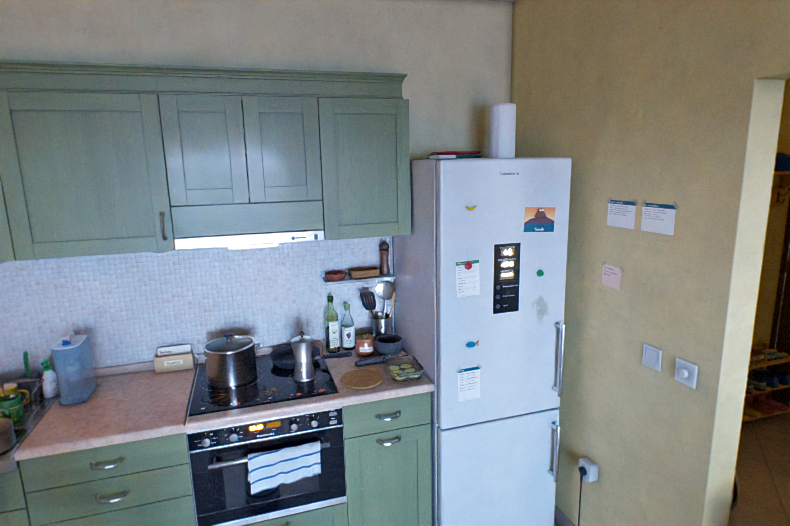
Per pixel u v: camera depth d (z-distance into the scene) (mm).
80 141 1780
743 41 1410
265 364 2328
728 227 1499
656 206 1754
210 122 1898
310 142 2017
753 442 3176
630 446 1974
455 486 2164
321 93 2012
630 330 1923
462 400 2092
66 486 1741
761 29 1360
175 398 2013
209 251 2303
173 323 2313
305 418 1968
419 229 2150
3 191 1737
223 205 1961
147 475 1820
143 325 2276
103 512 1801
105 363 2256
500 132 2200
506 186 1969
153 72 1812
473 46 2514
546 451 2284
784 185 3314
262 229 2024
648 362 1834
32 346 2153
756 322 3521
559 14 2183
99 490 1778
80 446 1710
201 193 1927
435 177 1939
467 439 2137
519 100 2545
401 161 2148
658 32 1687
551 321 2157
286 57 2256
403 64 2423
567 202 2070
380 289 2589
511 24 2554
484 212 1961
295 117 1989
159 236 1910
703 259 1590
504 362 2122
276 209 2027
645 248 1818
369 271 2438
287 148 2001
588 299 2148
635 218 1853
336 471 2053
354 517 2120
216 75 1879
